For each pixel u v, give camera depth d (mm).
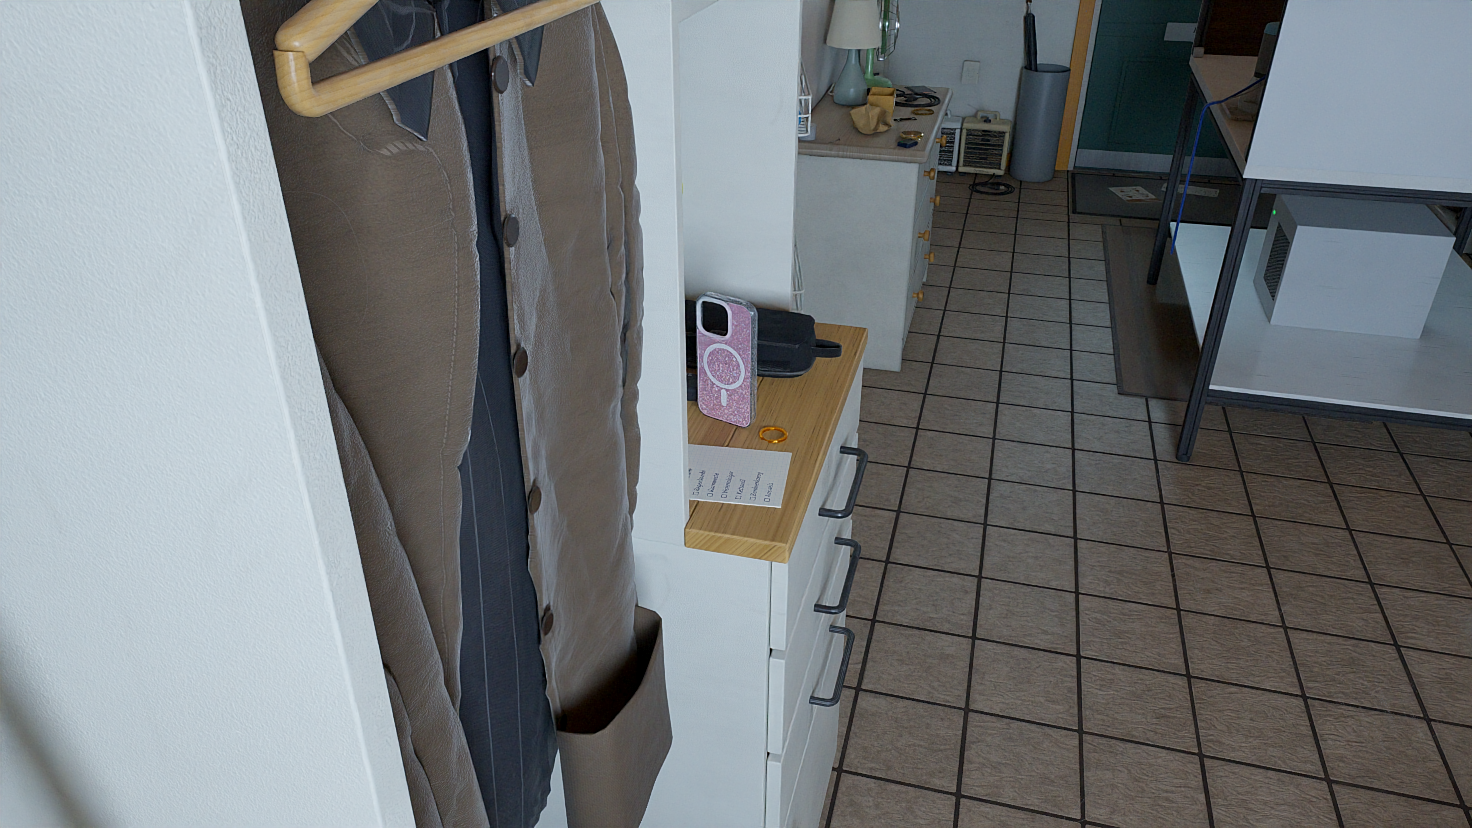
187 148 253
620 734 856
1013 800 1820
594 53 725
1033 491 2642
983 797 1825
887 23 3370
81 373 297
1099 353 3319
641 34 820
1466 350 2822
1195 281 3229
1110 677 2078
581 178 735
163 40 240
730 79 1306
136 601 340
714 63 1302
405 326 571
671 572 1073
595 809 874
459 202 559
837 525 1406
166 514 316
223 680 348
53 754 395
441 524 667
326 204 510
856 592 2297
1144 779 1862
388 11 487
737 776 1191
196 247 266
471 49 455
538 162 707
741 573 1050
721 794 1212
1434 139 2258
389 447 605
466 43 450
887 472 2714
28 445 317
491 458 704
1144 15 4625
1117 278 3834
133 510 319
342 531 318
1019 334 3434
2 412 313
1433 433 2900
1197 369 2660
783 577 1051
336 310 543
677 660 1129
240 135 255
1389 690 2057
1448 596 2303
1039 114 4692
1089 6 4645
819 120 3131
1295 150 2334
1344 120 2283
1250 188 2416
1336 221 2847
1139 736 1948
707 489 1095
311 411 296
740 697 1132
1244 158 2417
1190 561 2400
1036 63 4716
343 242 526
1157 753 1913
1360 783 1862
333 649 327
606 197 790
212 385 287
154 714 367
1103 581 2336
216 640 339
